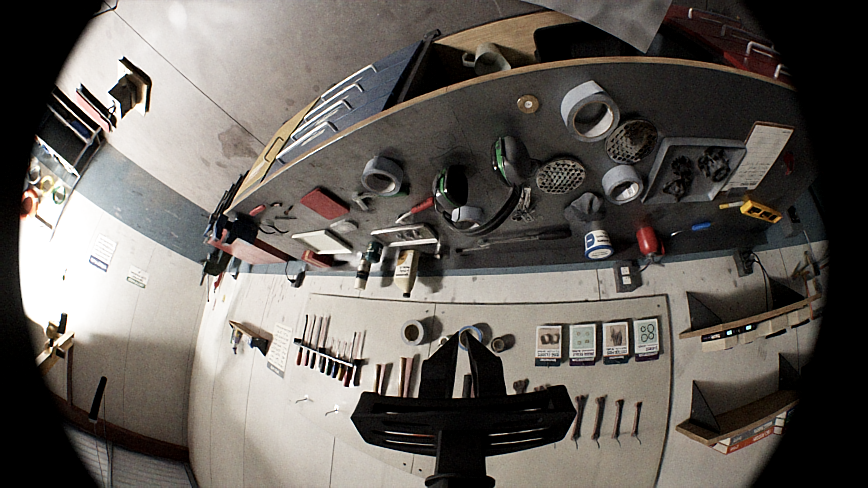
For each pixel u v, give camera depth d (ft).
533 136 1.389
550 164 1.536
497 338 2.609
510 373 2.423
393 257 4.031
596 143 1.274
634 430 1.353
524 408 0.390
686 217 1.564
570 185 1.731
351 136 1.628
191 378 7.644
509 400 0.397
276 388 4.145
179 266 8.398
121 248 5.066
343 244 3.677
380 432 0.413
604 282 2.391
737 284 1.202
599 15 0.578
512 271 3.065
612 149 1.227
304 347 3.906
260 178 2.812
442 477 0.257
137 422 3.450
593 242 2.240
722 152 0.713
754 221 0.987
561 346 2.284
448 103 1.283
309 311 4.529
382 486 2.303
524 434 0.358
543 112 1.194
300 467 2.932
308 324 4.375
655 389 1.454
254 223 3.502
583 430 1.689
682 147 0.943
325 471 2.732
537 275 2.884
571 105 0.984
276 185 2.342
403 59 2.252
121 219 5.037
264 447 3.509
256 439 3.725
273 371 4.408
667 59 0.572
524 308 2.706
